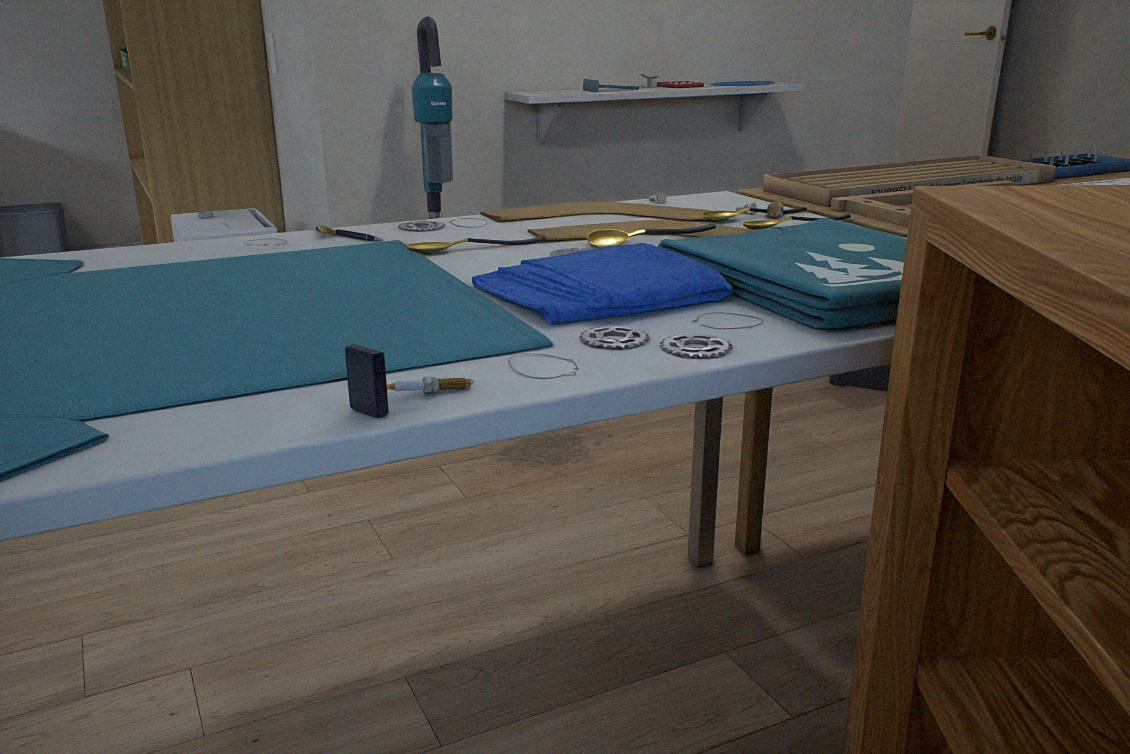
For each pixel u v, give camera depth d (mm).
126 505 712
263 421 800
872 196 1650
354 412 818
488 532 2146
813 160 3346
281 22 2806
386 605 1884
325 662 1721
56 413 806
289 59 2792
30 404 824
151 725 1575
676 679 1675
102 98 4222
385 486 2356
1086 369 952
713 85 2978
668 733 1551
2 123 4093
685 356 947
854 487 2348
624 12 2864
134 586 1952
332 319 1050
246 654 1744
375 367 786
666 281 1099
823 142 3340
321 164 2647
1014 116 4830
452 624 1826
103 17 4130
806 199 1713
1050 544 828
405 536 2131
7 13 3982
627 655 1737
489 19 2693
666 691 1646
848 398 2886
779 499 2290
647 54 2940
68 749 1527
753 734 1550
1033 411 968
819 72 3240
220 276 1219
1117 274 611
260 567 2015
